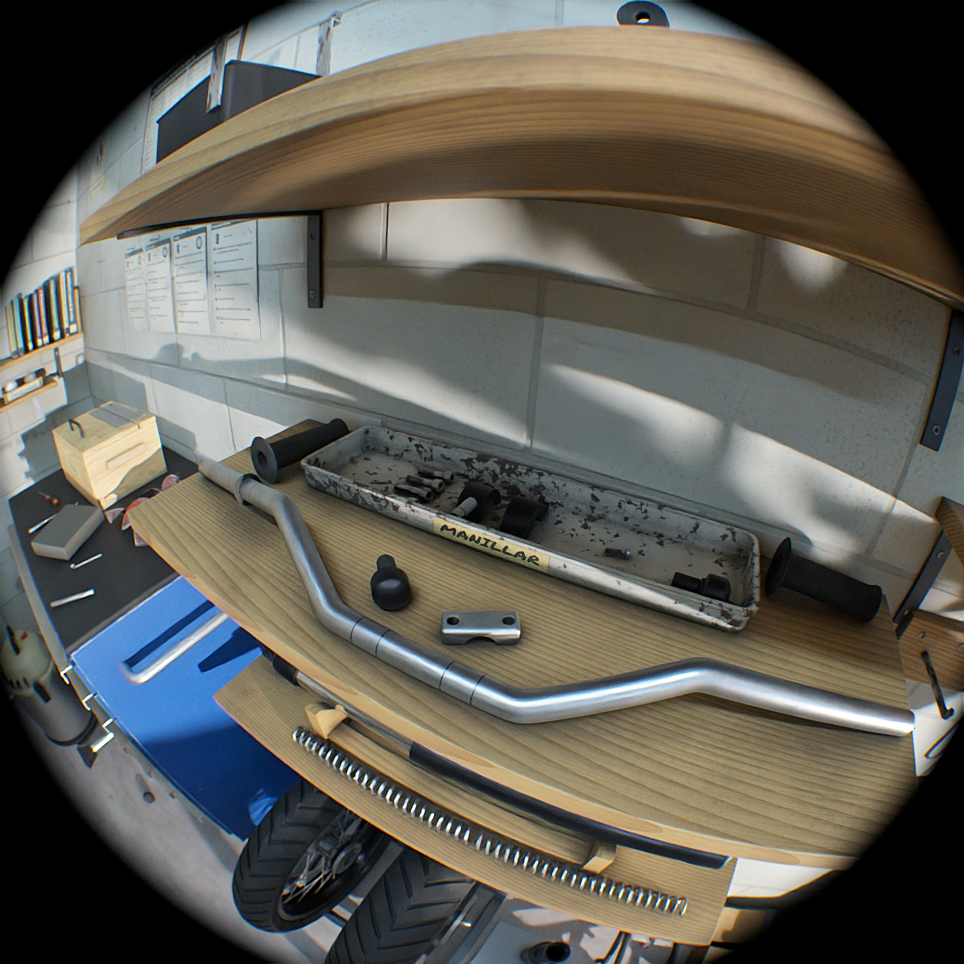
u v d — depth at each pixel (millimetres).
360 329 556
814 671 288
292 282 578
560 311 433
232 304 653
